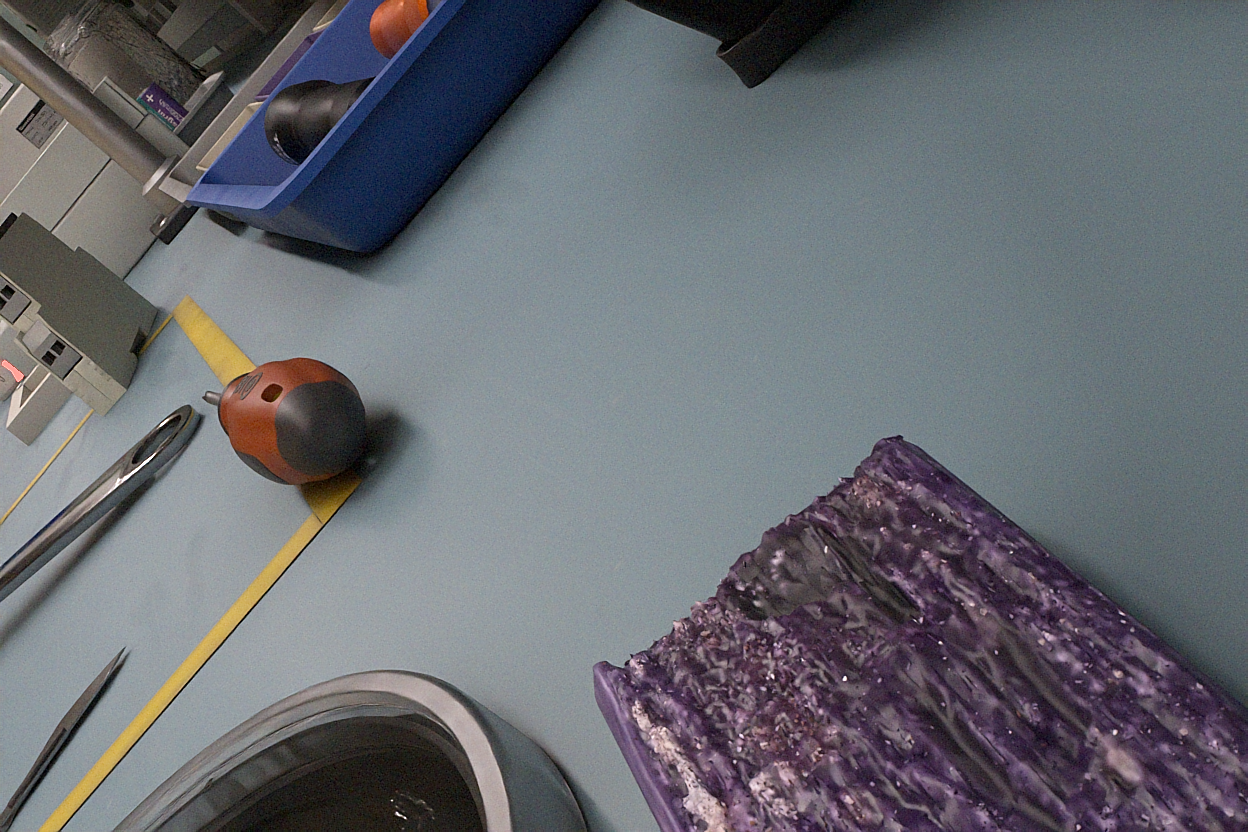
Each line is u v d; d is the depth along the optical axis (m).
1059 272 0.148
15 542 0.630
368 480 0.294
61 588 0.481
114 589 0.416
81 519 0.474
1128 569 0.116
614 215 0.276
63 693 0.387
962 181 0.177
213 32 1.981
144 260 0.985
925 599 0.107
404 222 0.409
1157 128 0.148
